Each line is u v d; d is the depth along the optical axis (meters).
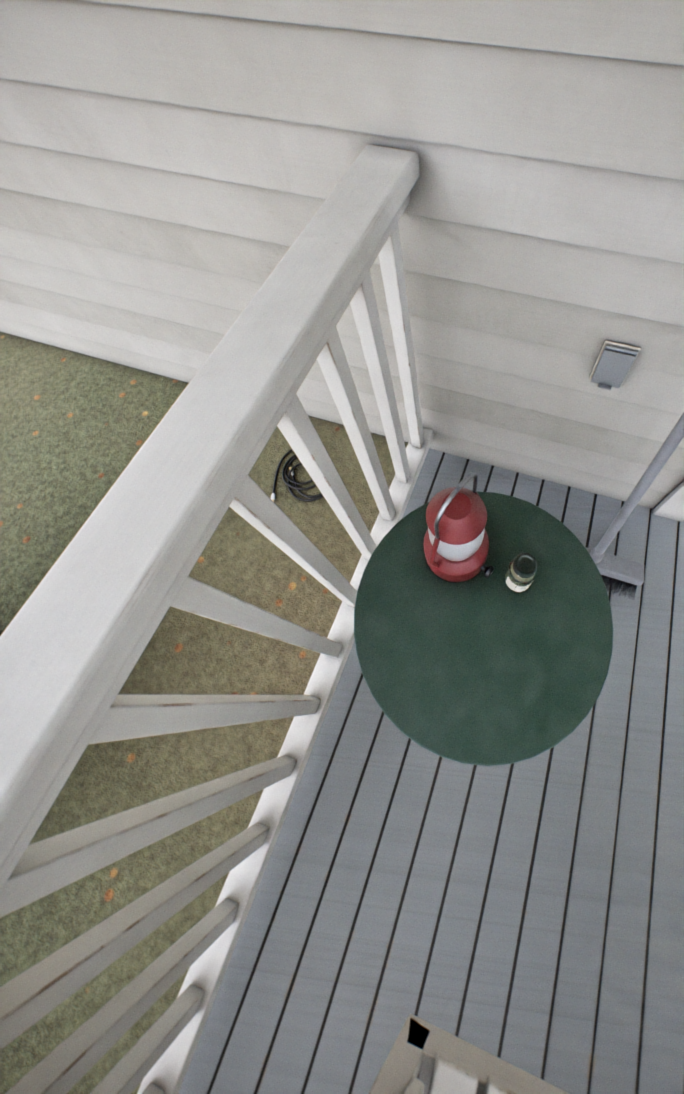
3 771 0.292
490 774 1.027
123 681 0.386
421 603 0.709
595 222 0.660
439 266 0.817
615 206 0.634
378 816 0.994
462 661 0.667
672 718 1.072
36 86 0.768
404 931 0.904
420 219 0.754
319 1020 0.847
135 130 0.776
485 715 0.632
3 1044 0.371
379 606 0.708
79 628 0.335
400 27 0.532
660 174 0.578
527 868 0.946
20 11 0.665
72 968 0.431
